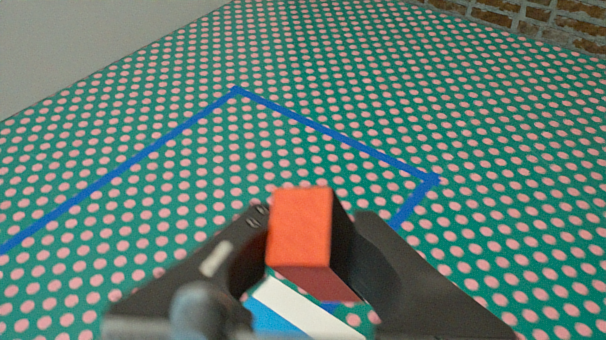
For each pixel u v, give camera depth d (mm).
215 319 127
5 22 588
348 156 575
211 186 543
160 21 771
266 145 591
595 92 661
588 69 702
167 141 599
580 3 2035
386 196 528
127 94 673
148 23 754
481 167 558
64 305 438
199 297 130
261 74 704
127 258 474
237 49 756
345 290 236
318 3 867
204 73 708
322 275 205
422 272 170
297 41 771
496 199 523
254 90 676
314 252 189
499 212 509
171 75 706
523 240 483
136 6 725
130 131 615
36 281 456
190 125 621
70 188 544
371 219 204
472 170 555
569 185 536
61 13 638
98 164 571
